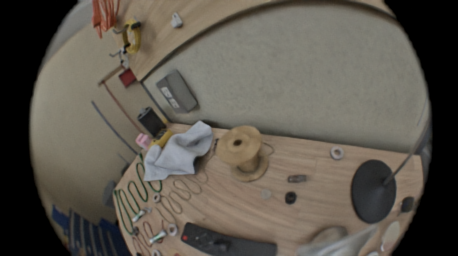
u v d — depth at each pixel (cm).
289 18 9.8
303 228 11.3
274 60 15.8
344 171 13.6
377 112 9.9
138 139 39.6
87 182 81.9
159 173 29.6
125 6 11.5
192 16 13.1
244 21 12.8
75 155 69.3
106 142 114.3
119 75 112.6
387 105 7.7
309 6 7.1
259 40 14.4
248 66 18.7
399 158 6.5
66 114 53.9
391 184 5.6
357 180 10.7
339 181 13.1
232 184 20.9
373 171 9.3
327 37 9.0
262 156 22.0
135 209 23.3
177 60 24.6
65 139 54.3
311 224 11.2
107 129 114.8
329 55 10.6
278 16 10.3
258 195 17.7
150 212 21.5
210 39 17.4
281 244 10.9
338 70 11.2
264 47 14.9
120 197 28.4
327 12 6.4
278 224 13.3
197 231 14.7
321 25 8.3
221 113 32.3
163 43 19.7
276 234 12.3
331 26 7.5
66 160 53.6
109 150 118.4
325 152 17.5
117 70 110.6
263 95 21.8
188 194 22.4
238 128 20.7
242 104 26.2
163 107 49.3
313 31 9.5
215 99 29.2
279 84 18.4
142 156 41.7
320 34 9.3
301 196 14.8
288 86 17.8
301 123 21.7
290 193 14.7
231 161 16.4
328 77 12.9
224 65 20.7
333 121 17.1
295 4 7.8
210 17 12.6
